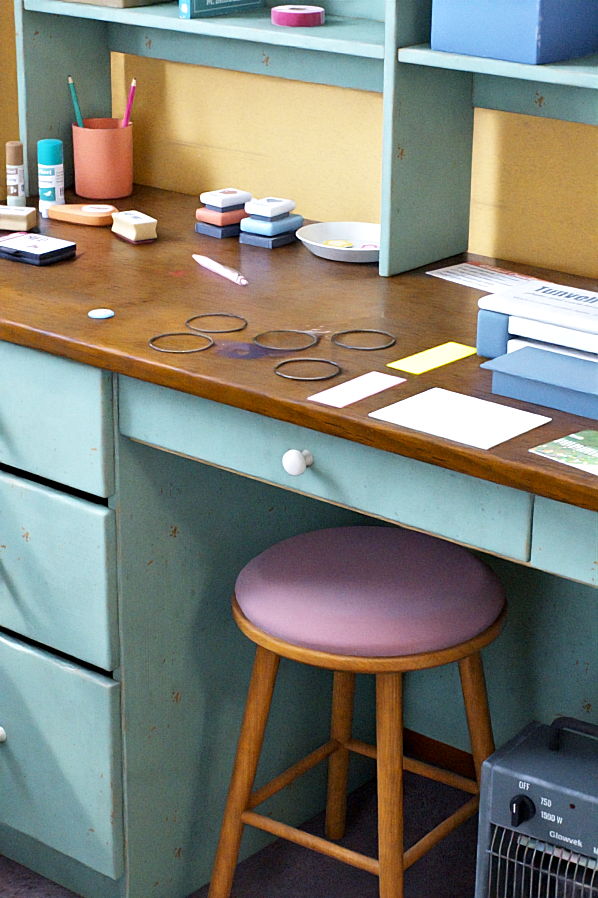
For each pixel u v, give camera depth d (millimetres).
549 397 1896
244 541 2360
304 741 2563
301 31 2358
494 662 2575
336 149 2595
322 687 2566
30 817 2400
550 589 2482
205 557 2308
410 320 2174
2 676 2360
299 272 2359
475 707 2298
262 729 2264
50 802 2365
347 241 2468
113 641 2218
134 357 2043
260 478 2013
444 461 1808
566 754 2115
